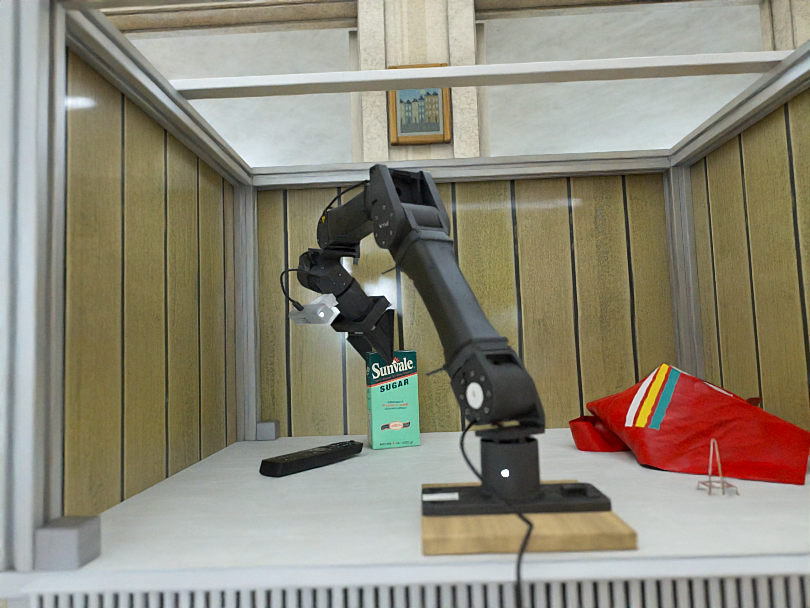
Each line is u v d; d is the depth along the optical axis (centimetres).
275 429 114.4
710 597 43.9
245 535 56.0
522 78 82.6
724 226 103.4
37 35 52.0
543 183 120.1
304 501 67.7
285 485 76.0
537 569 45.9
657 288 117.8
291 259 120.5
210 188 104.8
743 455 75.7
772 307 90.2
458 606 44.4
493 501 55.4
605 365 117.0
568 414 116.5
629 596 44.3
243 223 118.2
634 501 62.8
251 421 114.3
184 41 247.7
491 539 48.7
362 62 154.7
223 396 107.5
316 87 83.1
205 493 73.2
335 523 58.8
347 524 58.3
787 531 51.7
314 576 46.1
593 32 252.2
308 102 313.5
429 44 155.9
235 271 116.6
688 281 114.7
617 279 118.2
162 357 82.8
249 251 116.9
